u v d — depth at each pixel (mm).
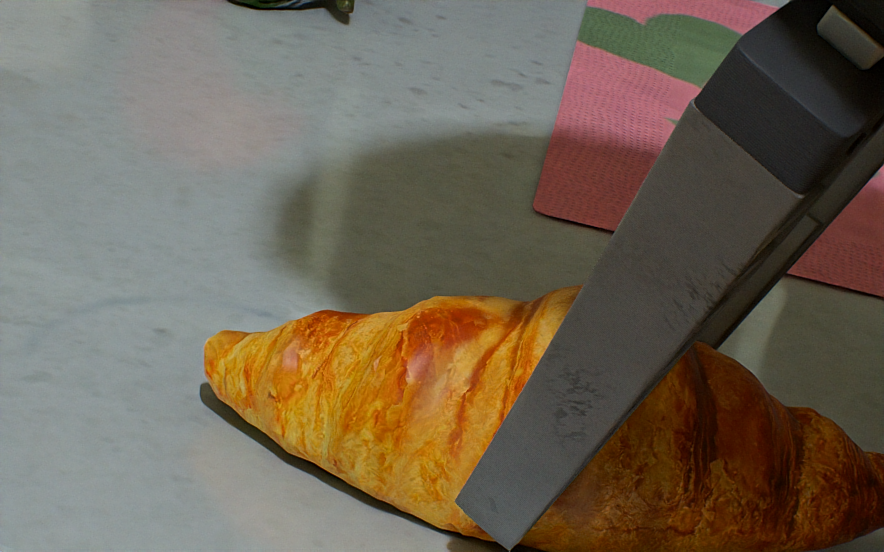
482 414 464
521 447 438
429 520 472
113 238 557
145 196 579
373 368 470
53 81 629
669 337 399
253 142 619
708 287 387
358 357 475
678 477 460
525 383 461
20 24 659
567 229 610
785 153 362
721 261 382
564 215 614
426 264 577
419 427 467
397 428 467
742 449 465
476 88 682
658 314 398
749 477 465
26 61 638
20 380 492
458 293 566
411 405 467
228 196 588
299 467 484
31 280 531
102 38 662
